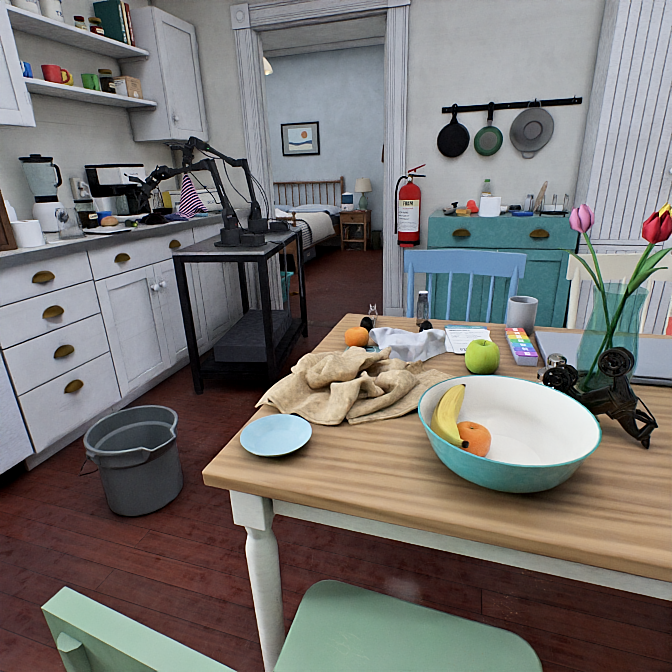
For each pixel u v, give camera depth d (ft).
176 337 8.631
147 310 7.801
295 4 8.944
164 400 7.943
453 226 8.171
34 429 5.894
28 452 5.842
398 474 2.116
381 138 20.738
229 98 10.078
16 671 3.645
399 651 2.285
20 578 4.493
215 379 8.687
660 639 3.723
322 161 21.953
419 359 3.292
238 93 9.976
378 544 4.754
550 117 8.222
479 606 4.051
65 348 6.184
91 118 8.607
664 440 2.305
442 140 8.881
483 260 4.896
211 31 9.681
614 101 7.082
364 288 14.913
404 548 4.693
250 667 3.615
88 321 6.587
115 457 4.876
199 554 4.704
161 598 4.230
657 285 7.804
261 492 2.108
